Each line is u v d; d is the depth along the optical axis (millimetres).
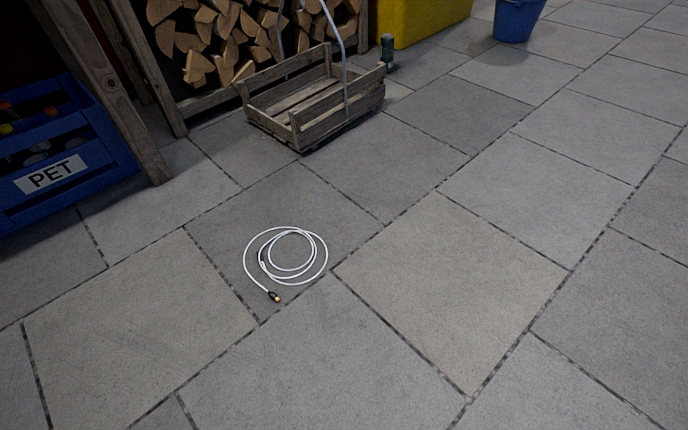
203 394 671
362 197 1005
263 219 966
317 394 661
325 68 1415
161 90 1118
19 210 1021
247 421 636
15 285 861
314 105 1060
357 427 621
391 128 1224
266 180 1074
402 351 707
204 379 689
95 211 1020
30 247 941
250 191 1044
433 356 697
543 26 1740
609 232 879
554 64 1474
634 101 1260
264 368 698
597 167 1039
